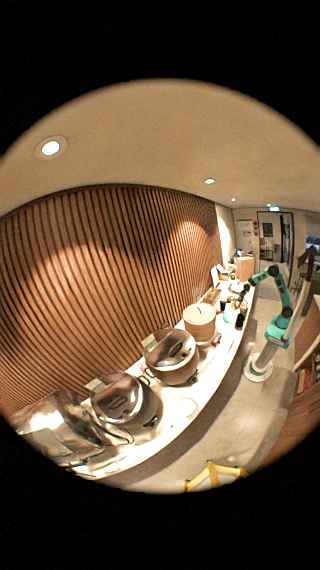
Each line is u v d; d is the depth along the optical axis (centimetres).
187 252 116.9
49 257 39.2
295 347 91.6
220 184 80.5
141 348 91.1
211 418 69.8
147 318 89.9
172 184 77.2
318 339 41.3
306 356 52.6
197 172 57.4
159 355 56.1
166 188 83.0
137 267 78.7
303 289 38.9
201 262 140.3
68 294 48.2
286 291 59.9
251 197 117.3
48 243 36.5
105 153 23.1
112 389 39.1
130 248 73.3
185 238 111.2
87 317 58.2
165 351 57.6
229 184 78.4
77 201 42.4
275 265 61.9
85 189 41.7
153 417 37.4
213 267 162.7
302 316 127.8
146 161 38.3
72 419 16.6
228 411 70.7
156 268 89.8
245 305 103.6
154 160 38.6
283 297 62.8
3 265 18.1
